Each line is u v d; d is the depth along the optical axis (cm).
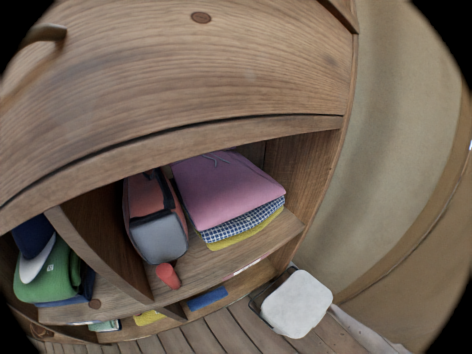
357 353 24.5
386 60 15.4
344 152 37.0
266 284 63.3
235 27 7.9
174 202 25.9
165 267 24.0
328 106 18.6
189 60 8.1
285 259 53.4
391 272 26.1
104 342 24.1
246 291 52.6
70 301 14.5
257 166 52.5
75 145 6.6
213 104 10.9
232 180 40.4
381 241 30.1
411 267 19.5
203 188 37.5
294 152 37.4
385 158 25.3
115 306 20.1
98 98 6.3
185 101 9.7
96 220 15.2
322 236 51.3
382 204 28.6
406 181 21.7
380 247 30.4
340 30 11.7
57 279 11.9
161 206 24.9
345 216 40.3
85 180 8.3
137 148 9.8
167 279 22.7
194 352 37.2
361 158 32.3
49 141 5.1
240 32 8.3
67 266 14.9
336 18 10.5
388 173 25.5
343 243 42.0
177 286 25.7
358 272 38.1
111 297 21.4
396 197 24.9
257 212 38.2
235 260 32.7
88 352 18.5
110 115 7.3
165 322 39.6
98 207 17.2
